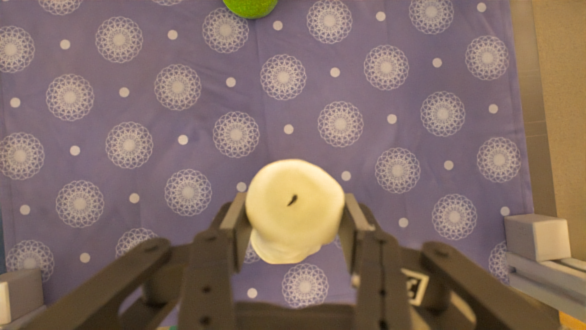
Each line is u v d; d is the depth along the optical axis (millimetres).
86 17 281
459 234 287
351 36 288
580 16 1057
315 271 283
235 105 284
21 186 277
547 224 253
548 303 245
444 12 291
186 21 284
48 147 278
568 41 1054
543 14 1053
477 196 289
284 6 287
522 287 271
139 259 79
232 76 284
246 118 284
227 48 284
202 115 283
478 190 289
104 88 280
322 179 119
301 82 286
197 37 284
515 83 292
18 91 278
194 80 283
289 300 282
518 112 291
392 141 287
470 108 290
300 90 286
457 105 290
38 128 278
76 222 277
